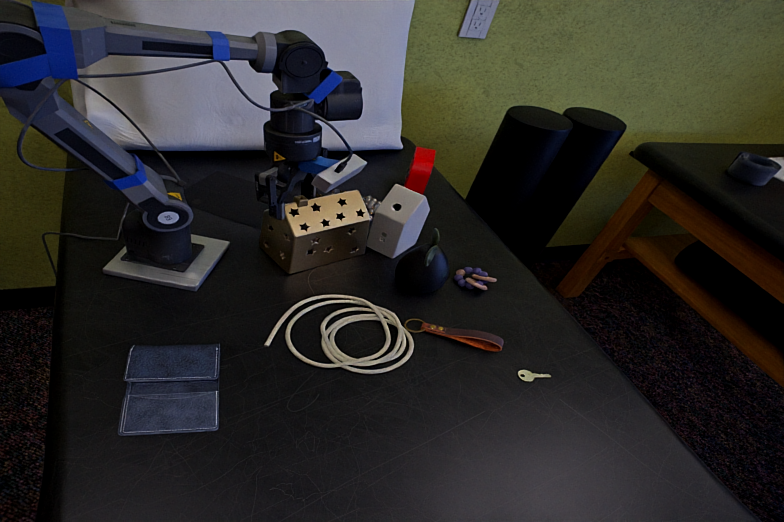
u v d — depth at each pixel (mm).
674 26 1443
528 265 1634
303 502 570
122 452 580
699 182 1462
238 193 1026
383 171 1195
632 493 642
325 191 714
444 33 1268
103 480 553
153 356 679
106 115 1029
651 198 1651
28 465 1221
